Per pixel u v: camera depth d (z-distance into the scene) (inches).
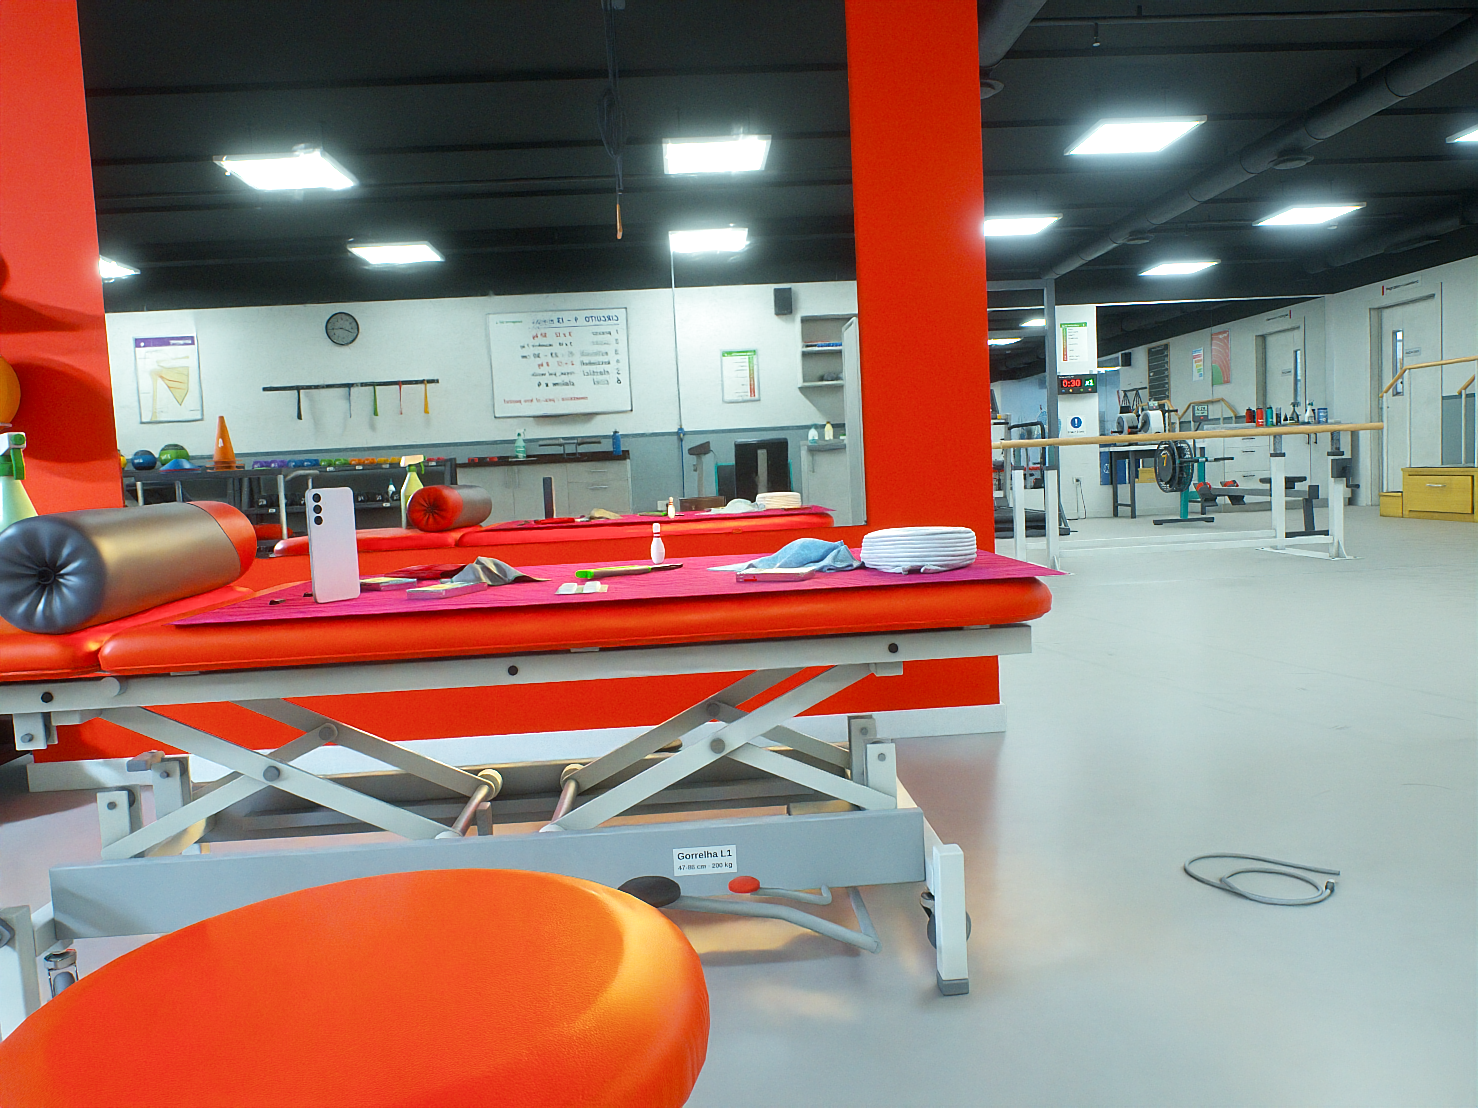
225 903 60.06
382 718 112.32
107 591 55.51
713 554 112.82
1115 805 89.80
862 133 110.29
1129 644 162.85
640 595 57.26
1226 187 295.29
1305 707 119.17
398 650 55.63
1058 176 312.69
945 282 111.91
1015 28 177.37
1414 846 77.38
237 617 56.50
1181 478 395.42
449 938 23.52
